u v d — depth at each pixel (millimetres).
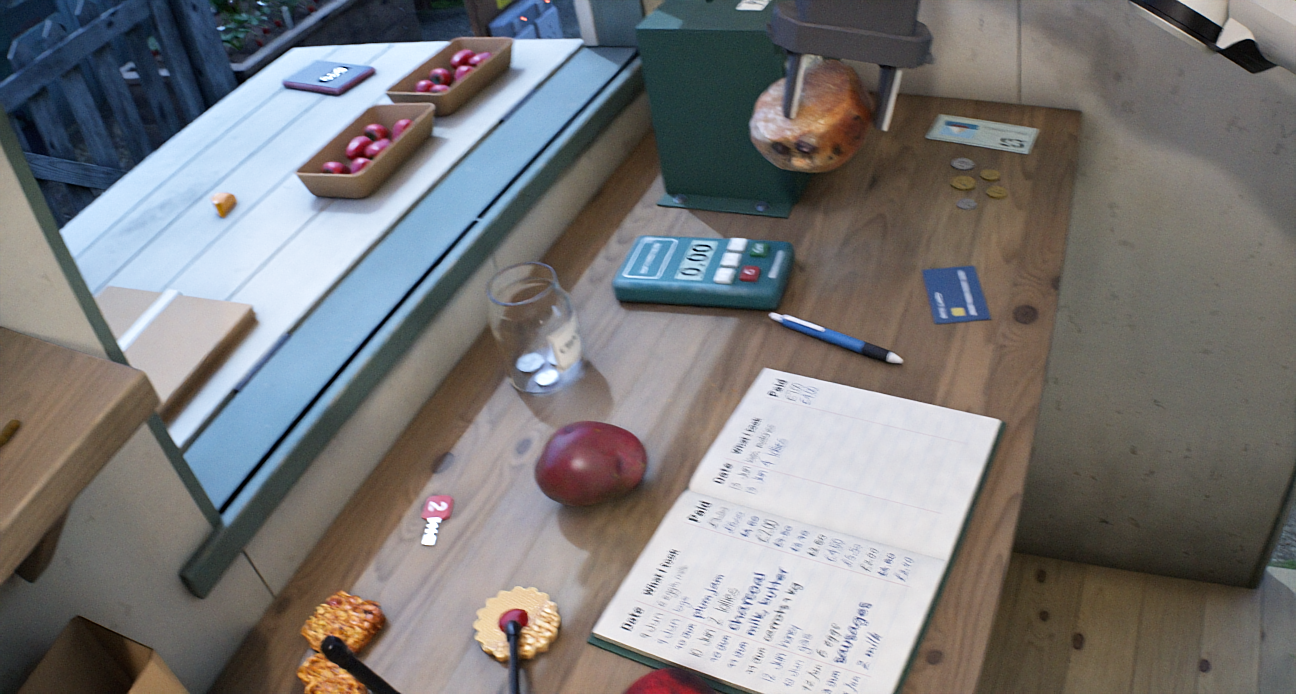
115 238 1130
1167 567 1621
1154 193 1217
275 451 767
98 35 2451
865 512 743
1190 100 1115
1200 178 1172
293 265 989
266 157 1220
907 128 1210
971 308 923
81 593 589
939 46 1224
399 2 3550
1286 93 1046
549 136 1115
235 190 1162
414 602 755
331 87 1338
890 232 1041
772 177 1094
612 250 1096
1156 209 1229
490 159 1096
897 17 690
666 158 1136
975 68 1222
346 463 849
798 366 902
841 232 1055
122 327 923
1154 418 1440
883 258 1008
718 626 686
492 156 1100
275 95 1395
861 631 661
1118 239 1283
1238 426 1377
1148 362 1383
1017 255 977
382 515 835
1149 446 1477
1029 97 1214
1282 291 1210
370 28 3431
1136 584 1638
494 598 737
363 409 863
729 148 1093
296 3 3251
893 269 991
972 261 981
